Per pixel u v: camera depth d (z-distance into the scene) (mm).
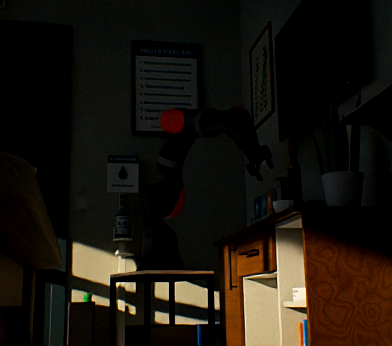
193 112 2964
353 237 2084
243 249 2733
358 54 2364
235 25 4387
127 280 3070
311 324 2001
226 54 4332
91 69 4137
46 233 583
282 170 3414
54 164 3972
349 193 2173
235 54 4344
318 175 2897
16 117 3988
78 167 3995
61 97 4046
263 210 3124
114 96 4129
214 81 4277
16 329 995
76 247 3896
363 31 2467
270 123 3646
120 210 3900
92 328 3547
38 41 4110
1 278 725
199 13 4356
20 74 4046
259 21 3915
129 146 4081
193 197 4091
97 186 3993
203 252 4032
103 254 3917
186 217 4057
